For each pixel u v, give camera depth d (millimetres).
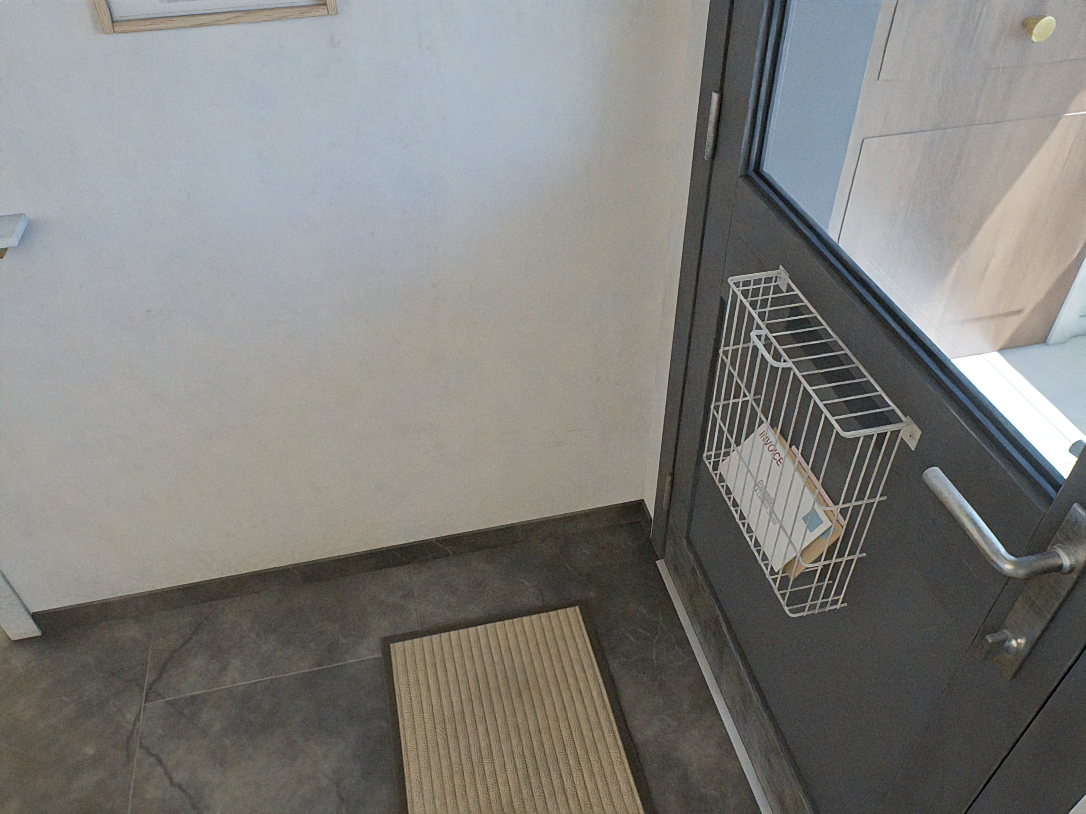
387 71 1323
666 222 1619
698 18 1343
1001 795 903
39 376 1527
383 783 1668
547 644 1894
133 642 1921
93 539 1806
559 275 1642
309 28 1258
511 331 1702
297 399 1691
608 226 1596
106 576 1885
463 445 1875
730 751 1706
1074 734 782
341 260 1515
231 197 1396
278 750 1723
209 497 1804
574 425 1913
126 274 1440
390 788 1661
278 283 1516
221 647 1908
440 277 1584
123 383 1576
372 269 1541
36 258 1387
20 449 1618
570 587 2016
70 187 1327
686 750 1709
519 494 2019
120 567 1877
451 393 1771
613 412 1914
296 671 1859
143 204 1370
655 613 1957
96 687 1837
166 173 1347
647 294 1720
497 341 1711
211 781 1677
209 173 1362
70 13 1176
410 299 1600
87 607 1920
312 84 1310
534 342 1734
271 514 1877
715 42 1296
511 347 1729
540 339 1732
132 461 1697
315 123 1349
